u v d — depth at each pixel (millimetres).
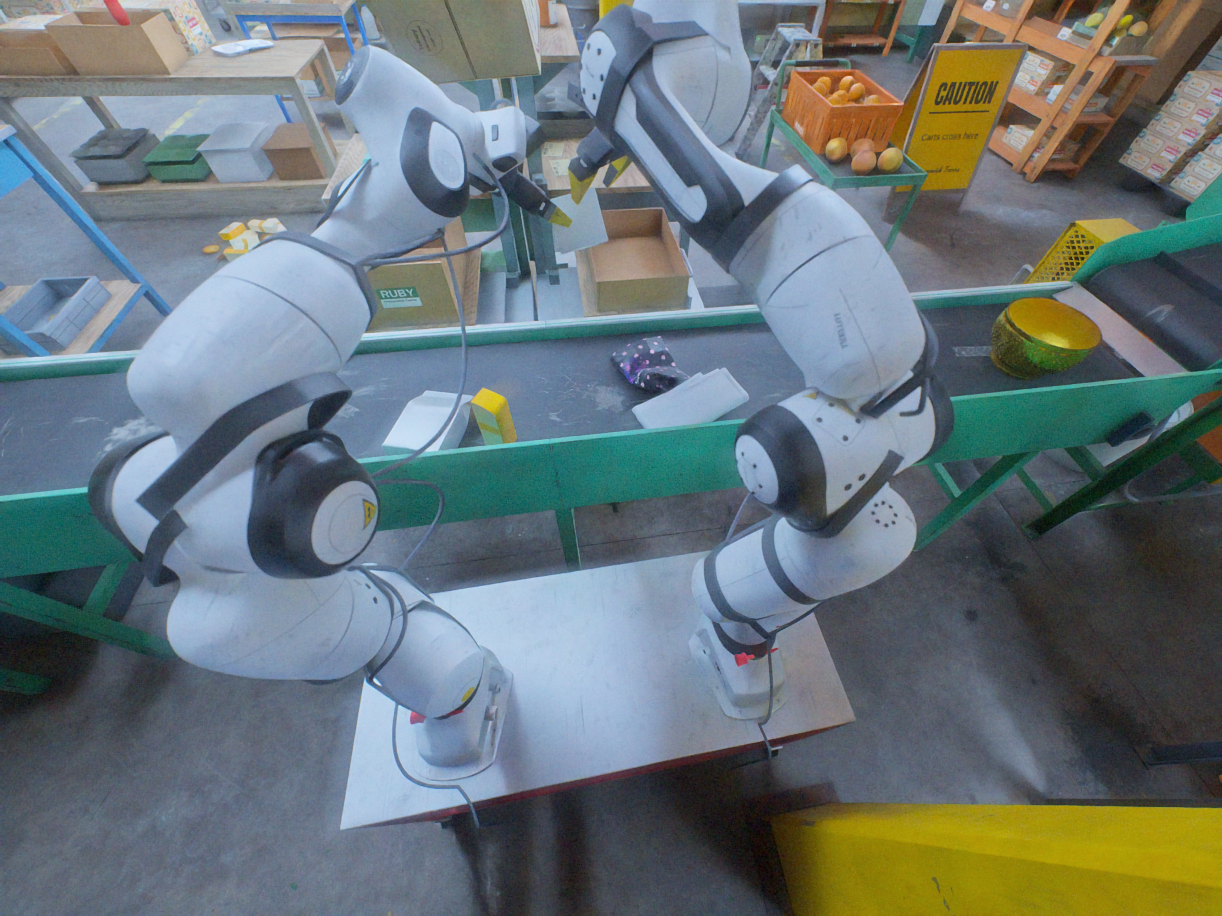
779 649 912
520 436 1041
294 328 371
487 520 1797
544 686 913
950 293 1361
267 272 372
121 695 1411
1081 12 6154
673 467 1045
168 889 1163
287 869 1190
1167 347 1251
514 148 585
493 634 969
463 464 918
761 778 1331
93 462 968
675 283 1431
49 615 1138
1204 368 1180
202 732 1360
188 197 2967
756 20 5806
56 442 995
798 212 382
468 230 1732
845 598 1653
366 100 492
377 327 1390
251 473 348
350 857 1206
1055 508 1719
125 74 2506
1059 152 3682
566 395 1121
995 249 3115
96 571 1465
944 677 1507
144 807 1256
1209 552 1806
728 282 2800
